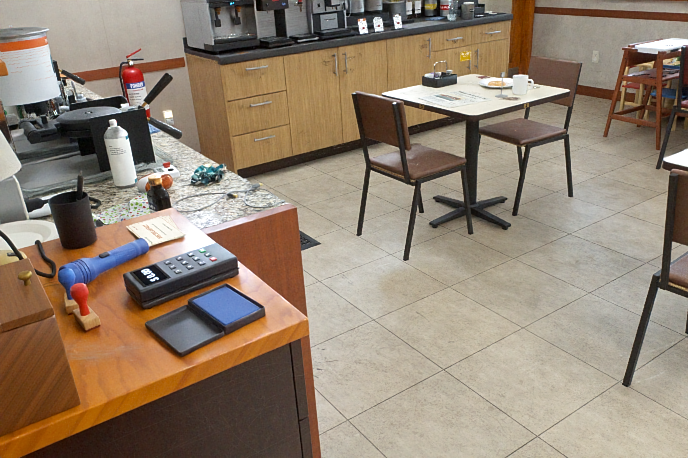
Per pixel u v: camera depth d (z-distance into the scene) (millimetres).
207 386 856
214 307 927
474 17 5380
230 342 865
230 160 4457
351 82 4784
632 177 4161
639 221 3522
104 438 789
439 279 3042
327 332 2675
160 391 805
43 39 2065
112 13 4243
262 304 954
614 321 2628
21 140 2074
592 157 4580
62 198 1194
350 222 3739
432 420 2143
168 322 916
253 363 889
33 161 2056
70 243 1171
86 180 1881
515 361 2417
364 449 2037
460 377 2347
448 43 5221
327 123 4777
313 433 1910
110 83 4380
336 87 4720
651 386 2240
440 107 3156
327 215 3858
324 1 4587
